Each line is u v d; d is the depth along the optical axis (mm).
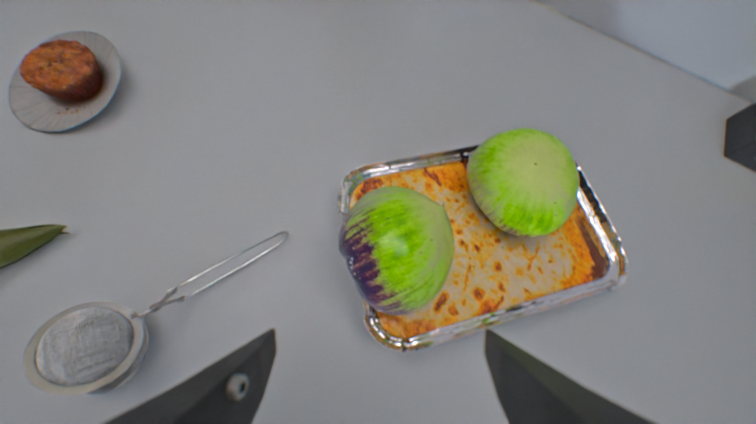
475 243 270
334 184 308
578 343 278
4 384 219
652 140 381
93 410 220
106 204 274
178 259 264
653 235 330
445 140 344
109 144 296
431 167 293
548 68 407
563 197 224
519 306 251
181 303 252
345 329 259
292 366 245
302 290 267
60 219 265
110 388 209
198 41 355
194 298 255
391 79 368
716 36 395
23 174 275
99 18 350
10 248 231
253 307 257
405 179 285
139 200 279
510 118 367
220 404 83
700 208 351
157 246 266
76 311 195
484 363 262
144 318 245
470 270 260
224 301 256
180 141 305
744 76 412
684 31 405
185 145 304
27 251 240
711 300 309
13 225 259
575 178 231
